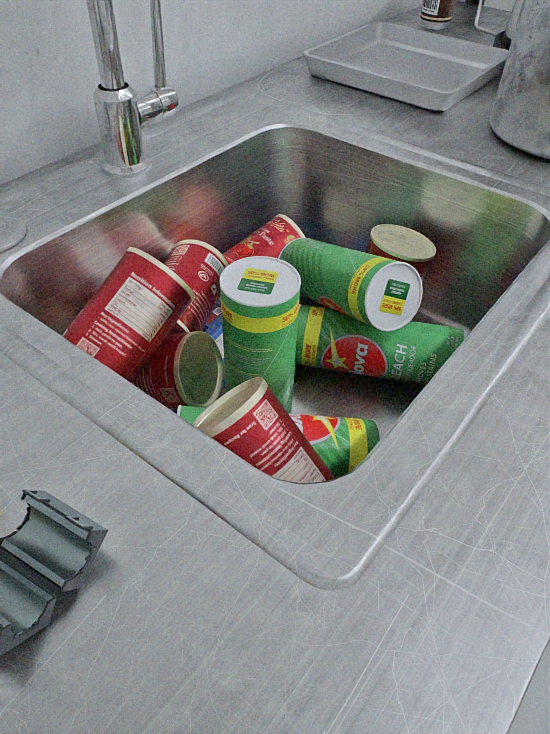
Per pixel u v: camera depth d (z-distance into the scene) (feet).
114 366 1.582
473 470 1.183
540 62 1.981
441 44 2.875
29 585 0.949
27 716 0.862
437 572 1.029
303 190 2.484
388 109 2.463
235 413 1.339
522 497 1.140
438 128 2.338
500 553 1.057
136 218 1.971
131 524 1.085
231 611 0.975
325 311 2.060
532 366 1.396
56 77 1.954
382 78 2.470
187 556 1.042
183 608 0.977
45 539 1.016
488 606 0.988
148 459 1.179
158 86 1.992
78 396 1.287
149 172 2.024
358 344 1.995
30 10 1.789
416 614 0.977
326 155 2.331
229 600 0.988
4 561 0.984
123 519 1.092
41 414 1.266
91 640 0.939
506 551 1.059
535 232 1.941
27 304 1.751
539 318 1.502
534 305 1.539
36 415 1.264
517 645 0.945
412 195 2.184
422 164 2.106
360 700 0.884
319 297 2.022
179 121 2.315
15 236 1.700
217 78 2.537
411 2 3.509
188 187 2.104
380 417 2.004
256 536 1.060
